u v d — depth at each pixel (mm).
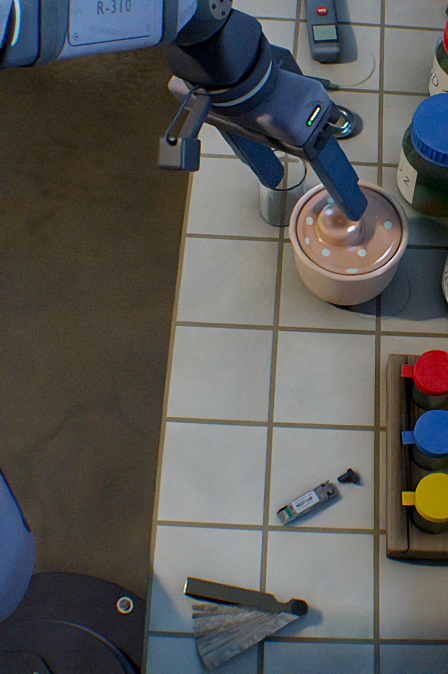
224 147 1171
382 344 1076
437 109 1091
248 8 1278
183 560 939
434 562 970
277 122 814
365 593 947
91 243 2045
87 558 1740
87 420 1864
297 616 916
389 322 1090
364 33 1280
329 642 920
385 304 1100
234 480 985
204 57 770
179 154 772
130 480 1821
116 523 1778
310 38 1239
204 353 1045
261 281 1094
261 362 1049
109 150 2159
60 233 2047
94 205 2089
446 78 1173
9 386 1874
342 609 937
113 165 2142
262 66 800
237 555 949
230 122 860
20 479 1791
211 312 1069
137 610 1665
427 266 1129
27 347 1918
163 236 2074
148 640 898
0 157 2116
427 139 1070
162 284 2022
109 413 1877
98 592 1670
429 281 1120
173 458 987
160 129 2201
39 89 2214
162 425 1002
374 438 1025
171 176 2146
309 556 958
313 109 823
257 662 902
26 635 1530
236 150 950
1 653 1495
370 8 1302
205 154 1164
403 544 945
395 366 1033
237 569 942
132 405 1891
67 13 600
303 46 1258
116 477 1820
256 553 952
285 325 1073
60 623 1548
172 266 2044
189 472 982
